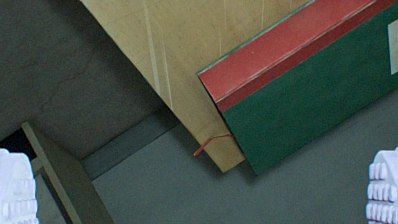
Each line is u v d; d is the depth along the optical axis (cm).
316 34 79.3
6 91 207.4
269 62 79.4
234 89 79.5
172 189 245.4
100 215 233.7
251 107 84.5
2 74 201.2
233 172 242.5
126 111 244.7
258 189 239.1
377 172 16.1
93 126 242.0
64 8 193.2
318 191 234.6
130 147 251.6
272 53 79.6
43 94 216.5
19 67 202.3
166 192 245.6
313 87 88.2
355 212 230.3
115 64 222.2
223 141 96.5
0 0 180.3
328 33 80.0
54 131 233.5
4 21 186.3
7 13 184.7
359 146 235.7
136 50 72.6
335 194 233.2
